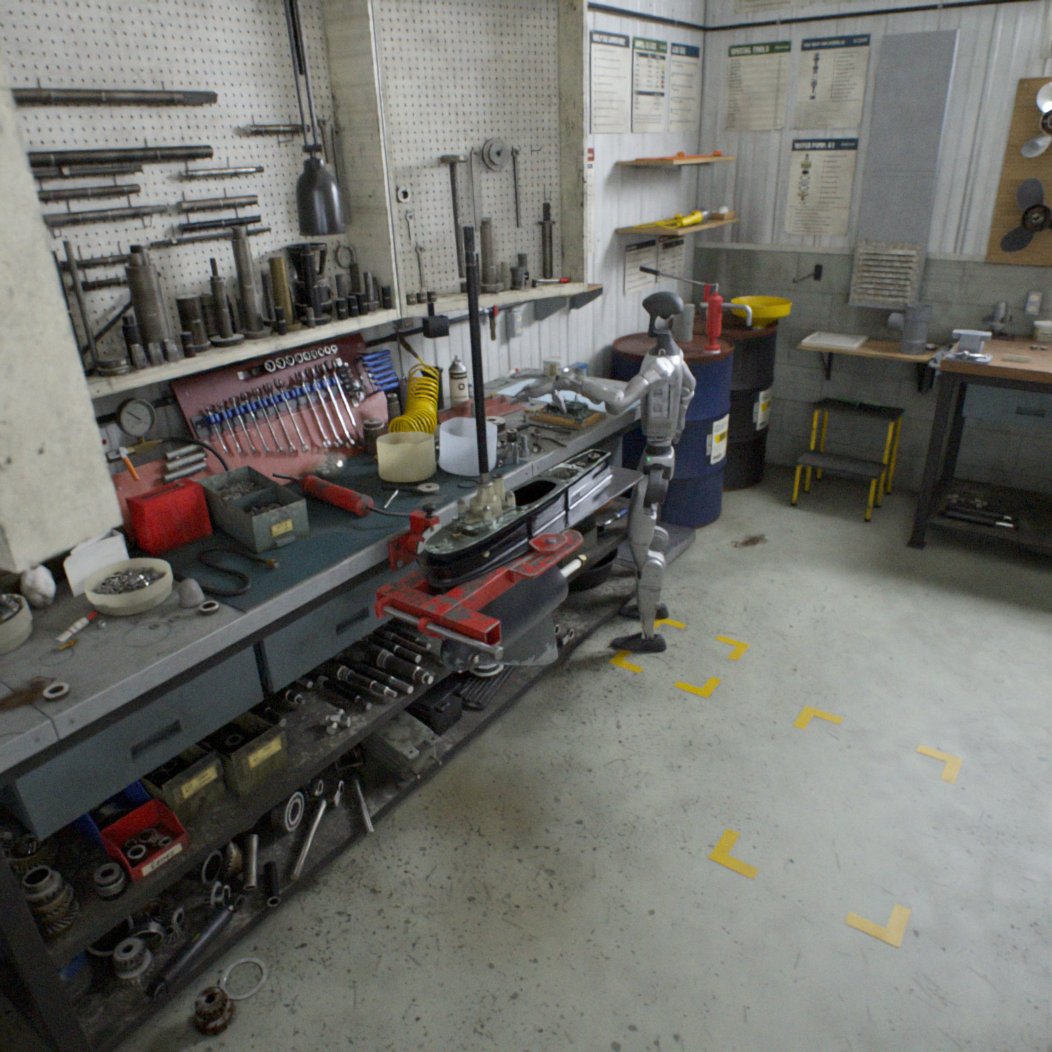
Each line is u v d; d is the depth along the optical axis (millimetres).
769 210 4311
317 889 2149
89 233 1913
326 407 2508
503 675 2803
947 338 4027
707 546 3889
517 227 2794
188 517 1994
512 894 2117
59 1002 1564
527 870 2186
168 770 1956
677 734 2669
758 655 3060
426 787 2484
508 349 3424
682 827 2306
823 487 4493
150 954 1845
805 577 3587
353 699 2211
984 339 3287
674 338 4039
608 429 2799
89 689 1480
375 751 2444
